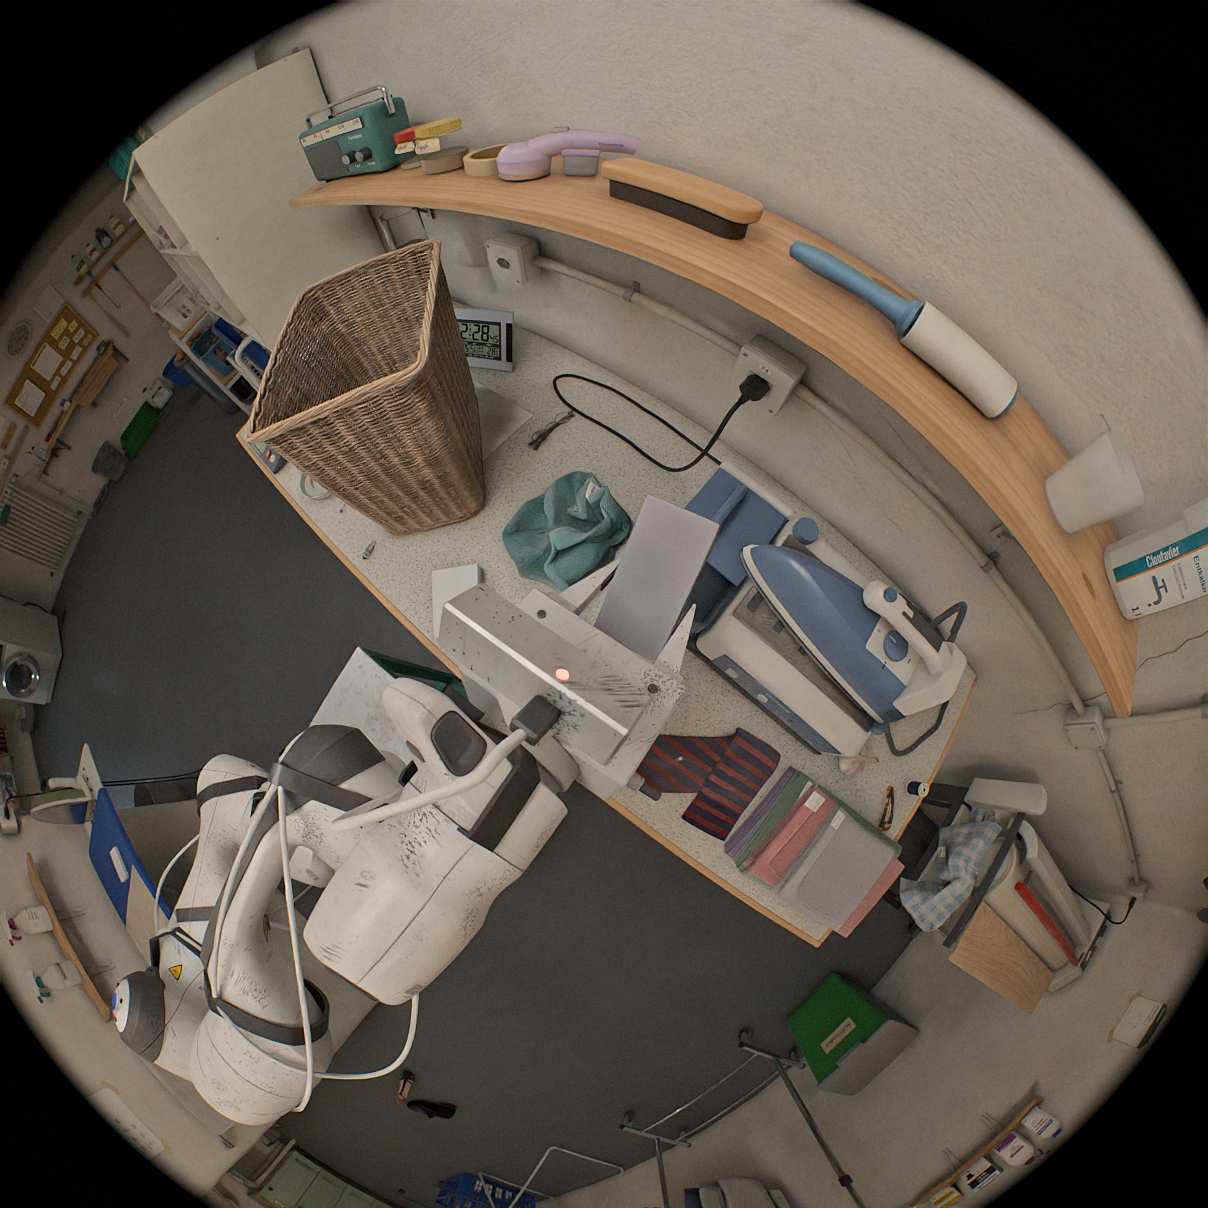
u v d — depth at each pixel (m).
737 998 1.279
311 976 1.068
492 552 0.672
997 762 0.757
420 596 0.660
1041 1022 0.364
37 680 1.198
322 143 0.232
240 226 0.340
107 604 1.583
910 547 0.574
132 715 1.459
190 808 1.232
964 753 0.870
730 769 0.592
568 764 0.242
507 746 0.137
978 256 0.159
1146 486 0.144
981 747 0.785
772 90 0.119
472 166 0.276
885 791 0.602
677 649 0.309
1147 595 0.151
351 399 0.329
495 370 0.744
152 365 1.583
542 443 0.709
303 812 0.225
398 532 0.664
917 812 1.409
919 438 0.410
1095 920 0.420
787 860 0.492
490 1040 1.237
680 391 0.673
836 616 0.433
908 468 0.463
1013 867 0.515
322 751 0.242
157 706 1.474
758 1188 0.466
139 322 1.176
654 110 0.202
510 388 0.734
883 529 0.595
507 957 1.325
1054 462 0.222
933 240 0.183
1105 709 0.357
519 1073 1.198
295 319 0.375
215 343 1.057
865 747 0.616
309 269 0.581
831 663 0.471
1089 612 0.196
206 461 1.735
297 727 1.476
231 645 1.535
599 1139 1.090
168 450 1.781
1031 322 0.167
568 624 0.277
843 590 0.436
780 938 1.330
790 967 1.301
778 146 0.189
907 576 0.629
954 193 0.117
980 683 0.649
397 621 1.553
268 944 0.205
